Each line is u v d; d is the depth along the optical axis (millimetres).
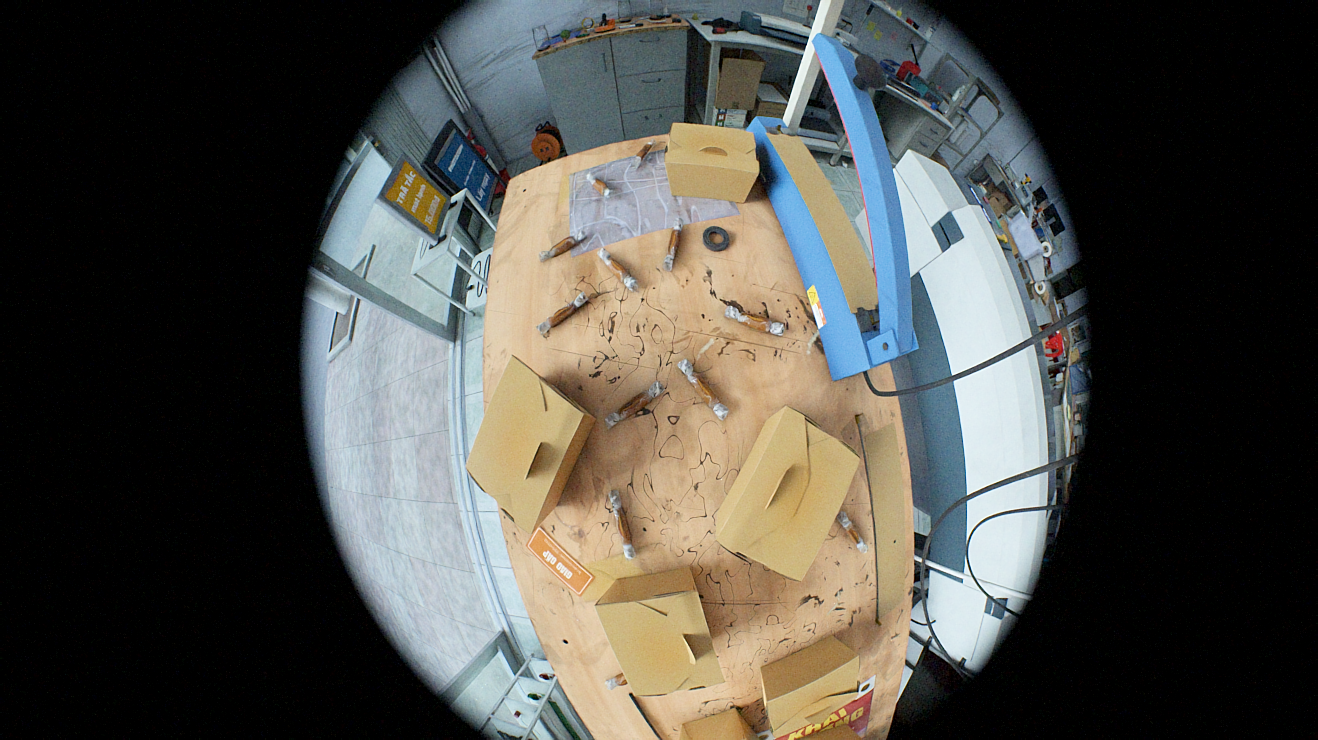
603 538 240
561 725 447
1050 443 611
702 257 322
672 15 774
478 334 1119
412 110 411
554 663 184
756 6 756
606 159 359
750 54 953
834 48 135
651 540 244
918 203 313
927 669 328
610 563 234
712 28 741
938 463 352
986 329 233
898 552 247
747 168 284
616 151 365
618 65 849
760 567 243
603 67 833
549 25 632
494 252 309
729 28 757
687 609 173
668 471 263
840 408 290
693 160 282
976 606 168
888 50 846
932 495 361
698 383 274
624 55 803
